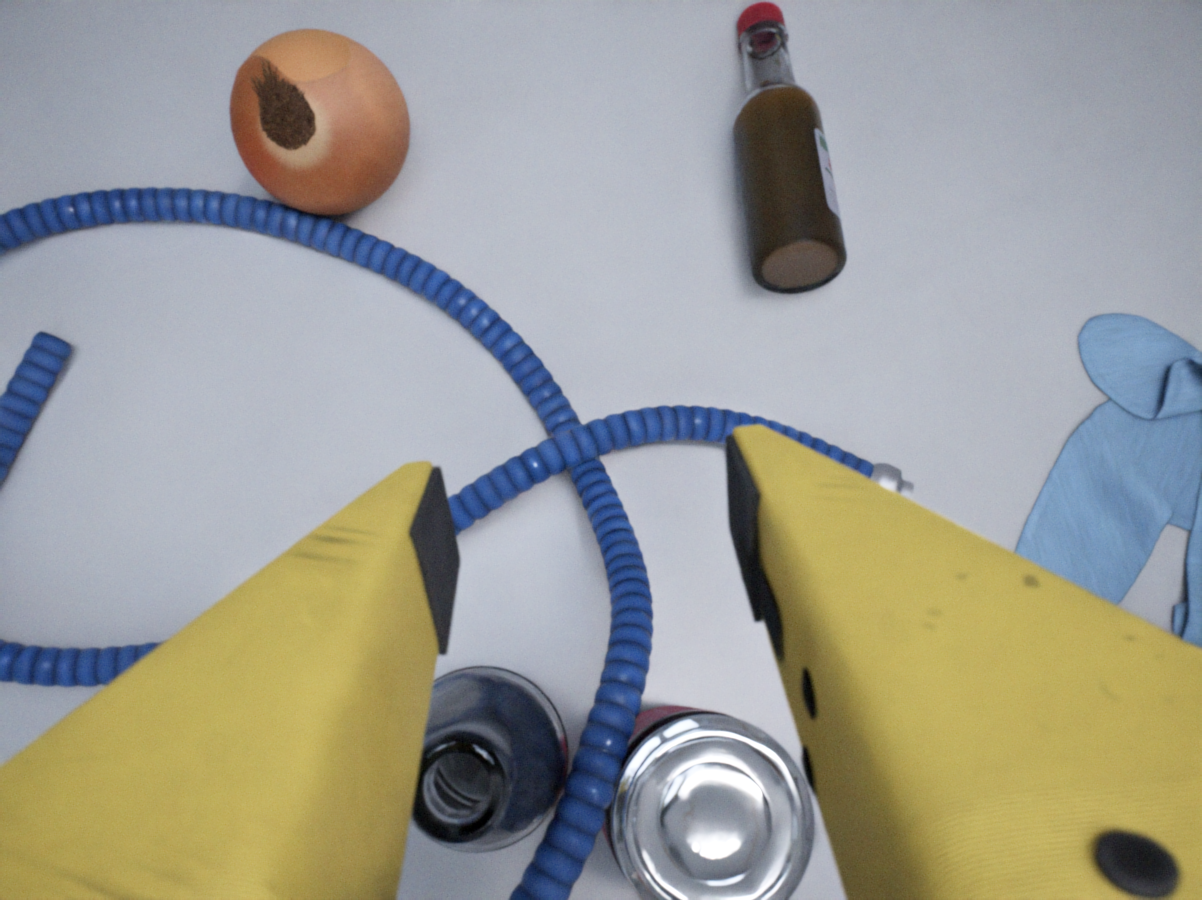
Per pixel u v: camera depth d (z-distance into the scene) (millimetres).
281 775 66
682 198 470
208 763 67
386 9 488
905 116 494
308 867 63
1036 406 454
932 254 472
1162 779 56
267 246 446
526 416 433
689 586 417
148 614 397
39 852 61
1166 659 66
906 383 452
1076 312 469
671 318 452
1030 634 71
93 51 468
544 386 419
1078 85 508
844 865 76
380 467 421
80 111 458
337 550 98
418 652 101
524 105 478
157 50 471
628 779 292
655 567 418
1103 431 442
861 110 492
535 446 393
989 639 71
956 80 502
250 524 410
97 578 399
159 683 78
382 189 427
